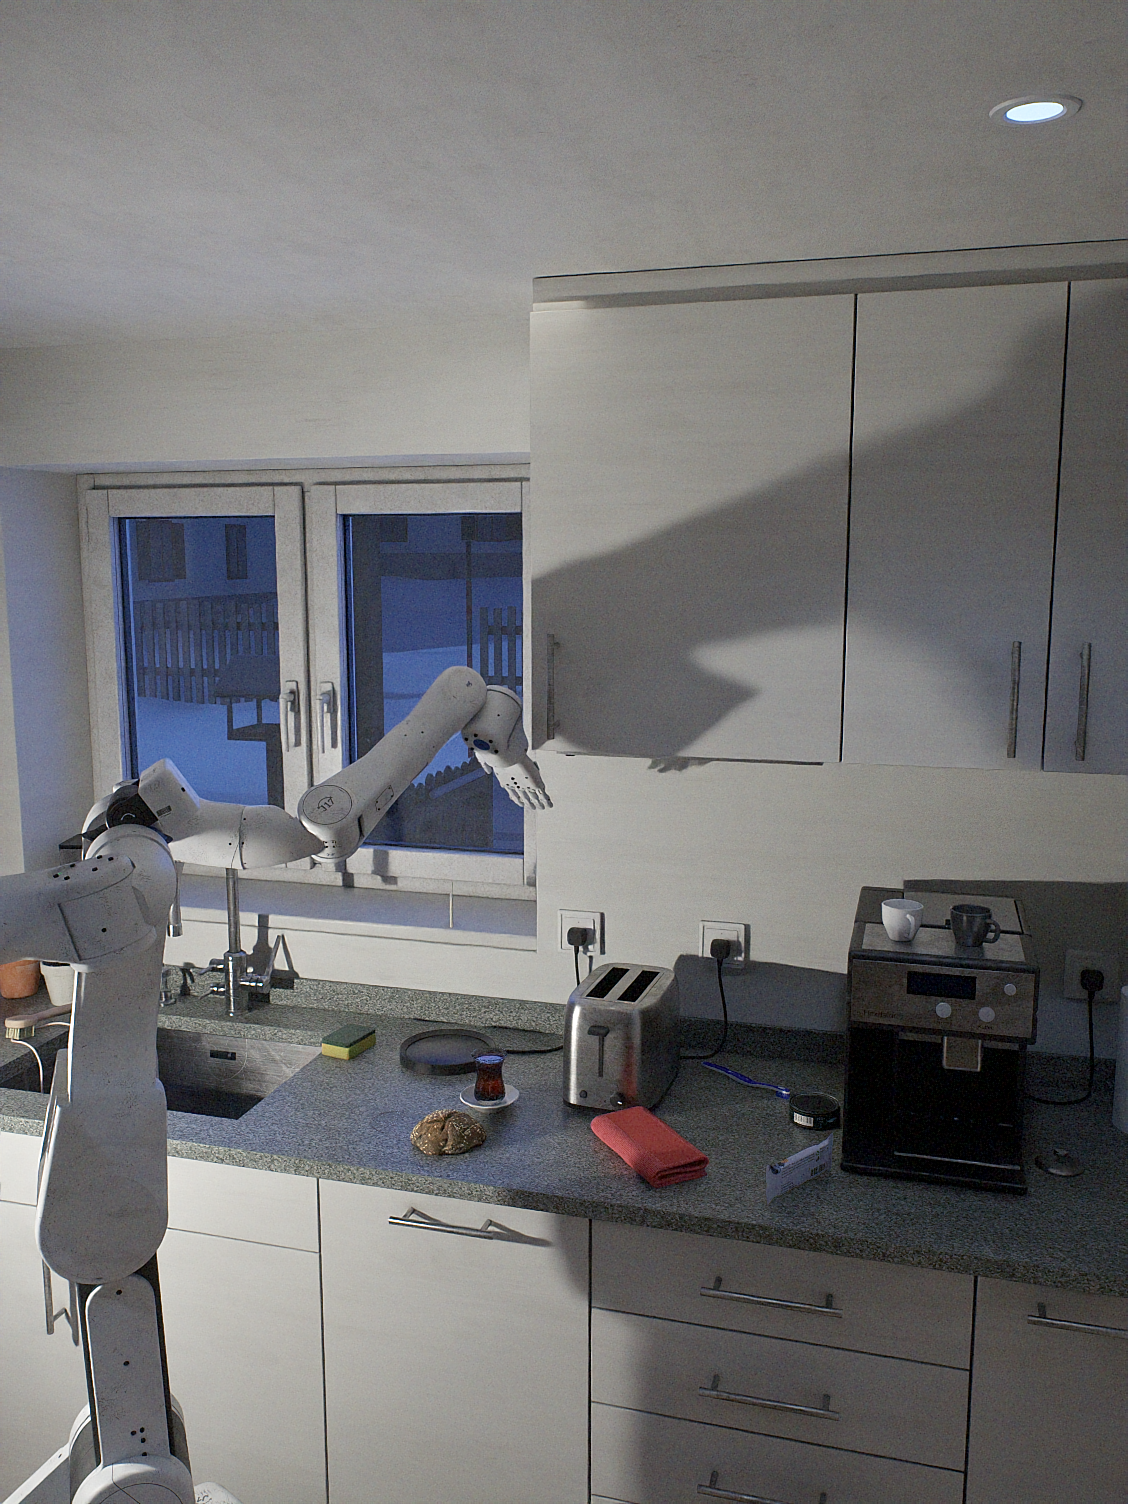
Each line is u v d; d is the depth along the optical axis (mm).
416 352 2394
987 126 1295
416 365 2398
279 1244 2051
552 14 1029
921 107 1241
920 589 1865
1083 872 2193
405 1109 2156
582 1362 1926
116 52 1106
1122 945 2192
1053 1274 1677
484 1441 1995
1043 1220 1792
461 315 2290
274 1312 2073
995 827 2223
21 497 2763
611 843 2426
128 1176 1560
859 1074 2207
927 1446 1791
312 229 1696
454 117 1268
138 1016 1585
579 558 2002
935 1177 1885
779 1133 2065
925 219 1648
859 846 2294
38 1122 2115
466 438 2391
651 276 1930
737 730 1971
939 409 1822
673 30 1060
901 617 1878
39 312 2261
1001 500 1816
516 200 1560
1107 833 2172
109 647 2946
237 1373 2111
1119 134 1320
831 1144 1929
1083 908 2201
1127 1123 2060
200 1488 2019
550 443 1989
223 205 1581
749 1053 2392
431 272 1949
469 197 1547
